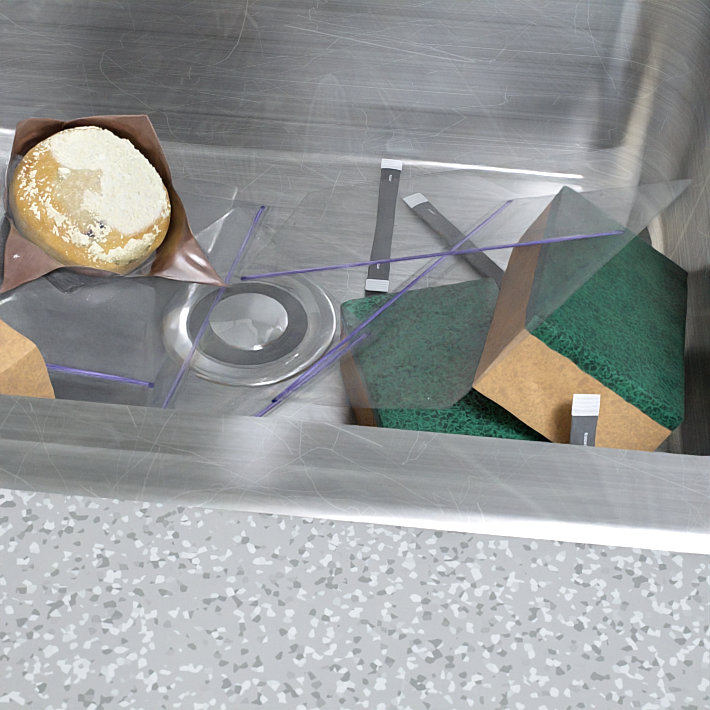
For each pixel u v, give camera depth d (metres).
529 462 0.452
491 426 0.631
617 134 0.808
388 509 0.437
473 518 0.435
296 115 0.823
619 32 0.769
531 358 0.598
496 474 0.449
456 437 0.459
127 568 0.423
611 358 0.597
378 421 0.638
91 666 0.399
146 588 0.418
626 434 0.605
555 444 0.458
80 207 0.675
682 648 0.408
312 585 0.420
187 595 0.417
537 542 0.433
